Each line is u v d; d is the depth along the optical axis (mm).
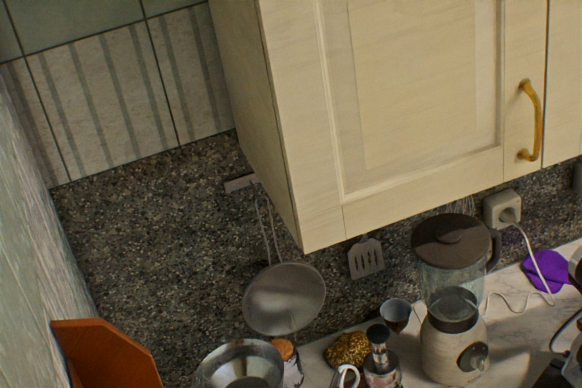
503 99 1288
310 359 1894
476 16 1188
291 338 1907
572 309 1894
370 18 1130
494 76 1267
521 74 1272
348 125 1220
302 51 1121
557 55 1276
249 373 1697
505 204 1846
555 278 1958
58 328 879
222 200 1630
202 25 1416
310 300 1861
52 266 1113
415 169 1314
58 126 1426
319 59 1136
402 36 1163
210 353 1667
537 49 1256
